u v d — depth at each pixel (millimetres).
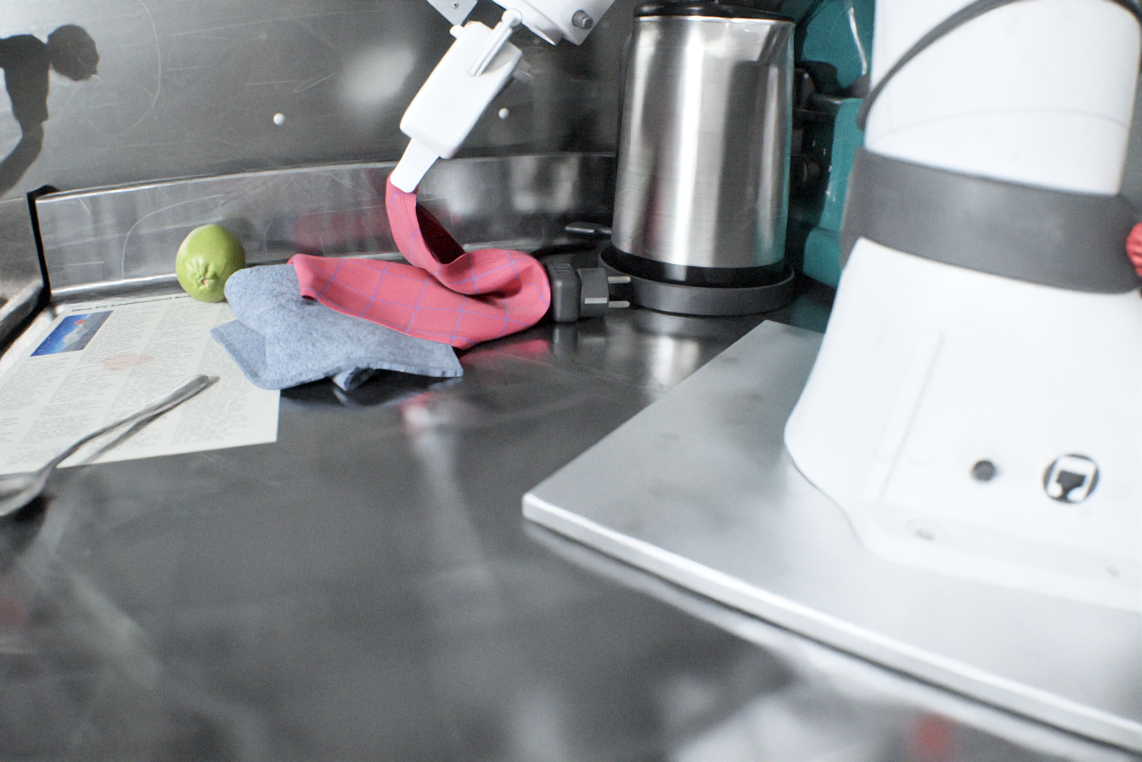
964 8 200
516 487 310
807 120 643
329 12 592
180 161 599
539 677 211
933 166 230
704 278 527
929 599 227
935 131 227
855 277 280
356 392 395
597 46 693
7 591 221
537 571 259
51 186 559
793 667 216
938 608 222
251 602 233
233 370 417
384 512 289
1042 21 190
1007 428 235
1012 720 188
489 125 692
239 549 259
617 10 684
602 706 202
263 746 178
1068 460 229
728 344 480
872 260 267
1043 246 215
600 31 688
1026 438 233
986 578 234
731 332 502
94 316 508
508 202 676
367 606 238
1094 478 226
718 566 246
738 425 345
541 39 672
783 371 409
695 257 522
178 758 170
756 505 282
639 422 346
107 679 192
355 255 644
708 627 234
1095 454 222
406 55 634
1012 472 240
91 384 392
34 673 188
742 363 418
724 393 379
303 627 224
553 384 412
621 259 563
